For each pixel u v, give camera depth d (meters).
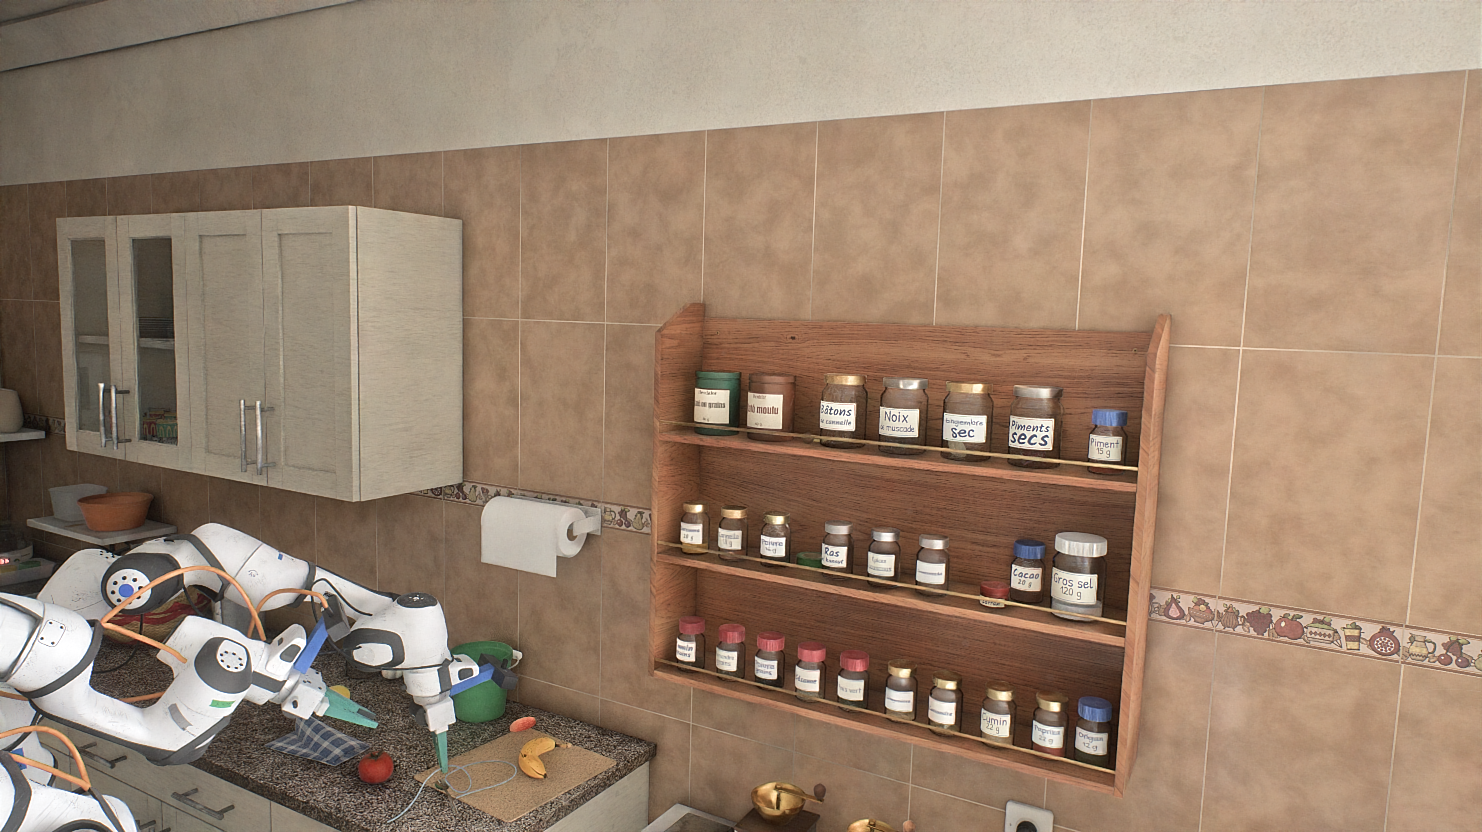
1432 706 1.414
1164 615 1.587
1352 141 1.408
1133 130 1.553
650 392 2.067
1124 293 1.579
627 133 2.043
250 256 2.199
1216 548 1.541
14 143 3.313
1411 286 1.386
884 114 1.758
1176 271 1.538
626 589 2.141
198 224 2.288
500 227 2.242
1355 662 1.458
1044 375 1.645
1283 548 1.494
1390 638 1.433
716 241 1.956
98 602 1.652
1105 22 1.561
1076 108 1.593
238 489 2.830
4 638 1.207
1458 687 1.396
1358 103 1.401
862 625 1.852
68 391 2.645
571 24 2.094
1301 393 1.465
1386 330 1.405
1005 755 1.590
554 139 2.142
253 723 2.167
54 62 3.145
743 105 1.901
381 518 2.528
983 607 1.601
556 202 2.153
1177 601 1.575
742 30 1.889
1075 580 1.525
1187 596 1.567
